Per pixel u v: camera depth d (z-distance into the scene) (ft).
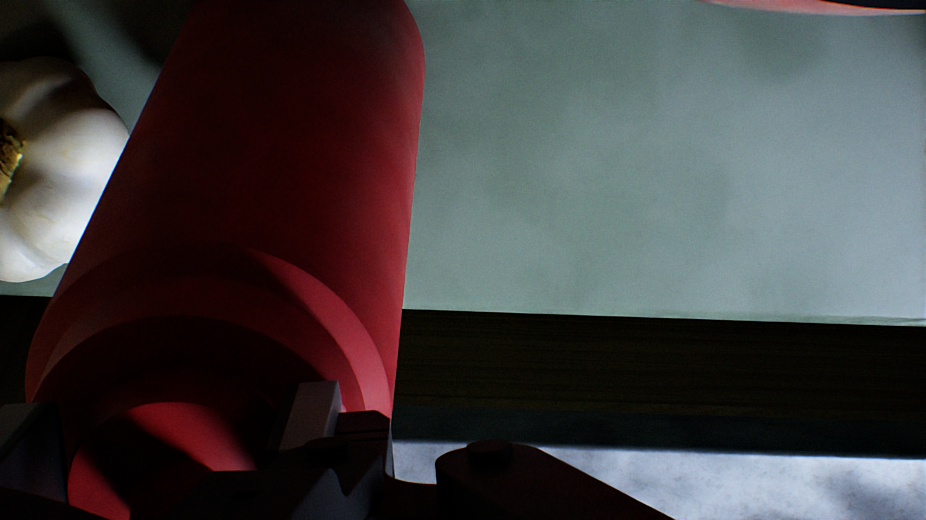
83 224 1.239
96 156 1.236
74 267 0.864
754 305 1.405
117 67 1.319
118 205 0.901
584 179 1.357
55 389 0.804
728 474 1.750
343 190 0.936
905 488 1.756
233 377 0.799
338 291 0.844
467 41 1.307
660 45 1.307
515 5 1.294
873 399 1.972
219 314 0.789
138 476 0.787
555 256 1.387
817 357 2.054
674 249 1.383
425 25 1.302
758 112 1.331
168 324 0.788
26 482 0.727
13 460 0.710
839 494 1.760
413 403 1.804
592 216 1.371
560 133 1.340
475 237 1.380
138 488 0.780
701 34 1.303
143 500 0.767
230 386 0.792
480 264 1.391
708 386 1.986
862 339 2.098
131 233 0.850
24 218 1.232
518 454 0.638
